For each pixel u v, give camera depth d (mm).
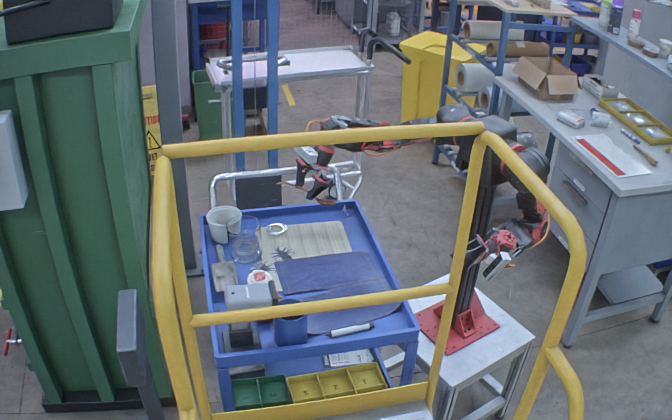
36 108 1496
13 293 1792
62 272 1803
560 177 2592
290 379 1751
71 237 1820
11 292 1788
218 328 1464
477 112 3703
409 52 4059
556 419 2286
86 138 1659
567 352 2620
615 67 3880
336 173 1949
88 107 1610
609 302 2919
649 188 2144
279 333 1395
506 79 2978
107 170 1662
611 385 2435
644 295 2677
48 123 1596
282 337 1396
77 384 2175
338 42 6154
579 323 2549
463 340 2016
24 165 1640
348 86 5125
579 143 2402
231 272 1636
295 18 6893
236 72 2302
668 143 2489
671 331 2722
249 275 1570
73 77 1547
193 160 3944
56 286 1904
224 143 977
